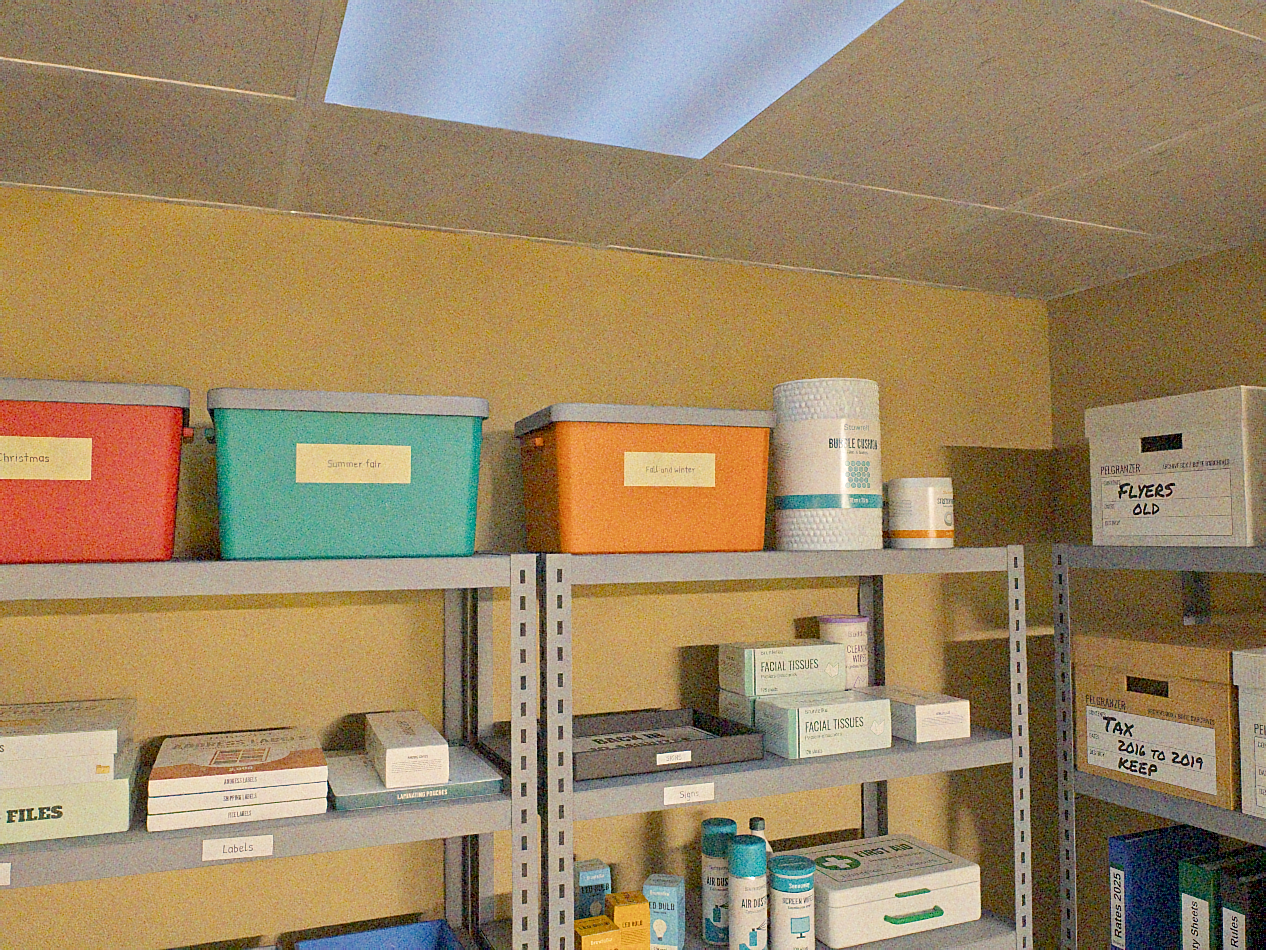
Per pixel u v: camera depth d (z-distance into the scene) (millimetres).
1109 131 1425
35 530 1253
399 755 1377
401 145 1459
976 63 1216
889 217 1820
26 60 1169
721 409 1635
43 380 1252
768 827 2073
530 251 1940
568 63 1201
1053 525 2439
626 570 1480
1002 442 2389
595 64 1204
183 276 1687
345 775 1449
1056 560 1911
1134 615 2221
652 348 2032
